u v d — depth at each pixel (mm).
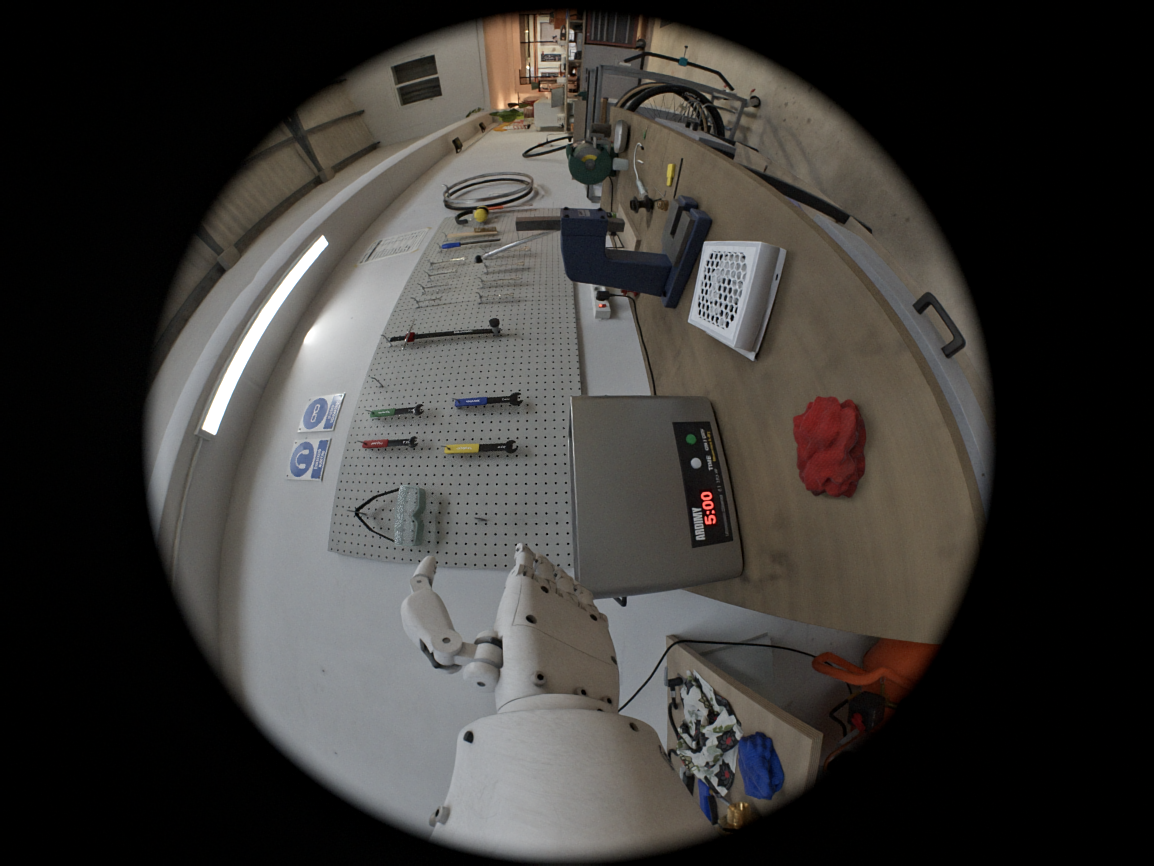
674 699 403
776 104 572
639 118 542
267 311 714
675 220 434
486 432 723
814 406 213
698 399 450
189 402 460
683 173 416
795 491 266
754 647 489
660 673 511
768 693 294
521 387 781
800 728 140
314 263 975
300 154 1925
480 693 480
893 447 141
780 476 295
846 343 184
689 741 303
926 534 102
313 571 557
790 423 276
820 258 190
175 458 377
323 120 1979
